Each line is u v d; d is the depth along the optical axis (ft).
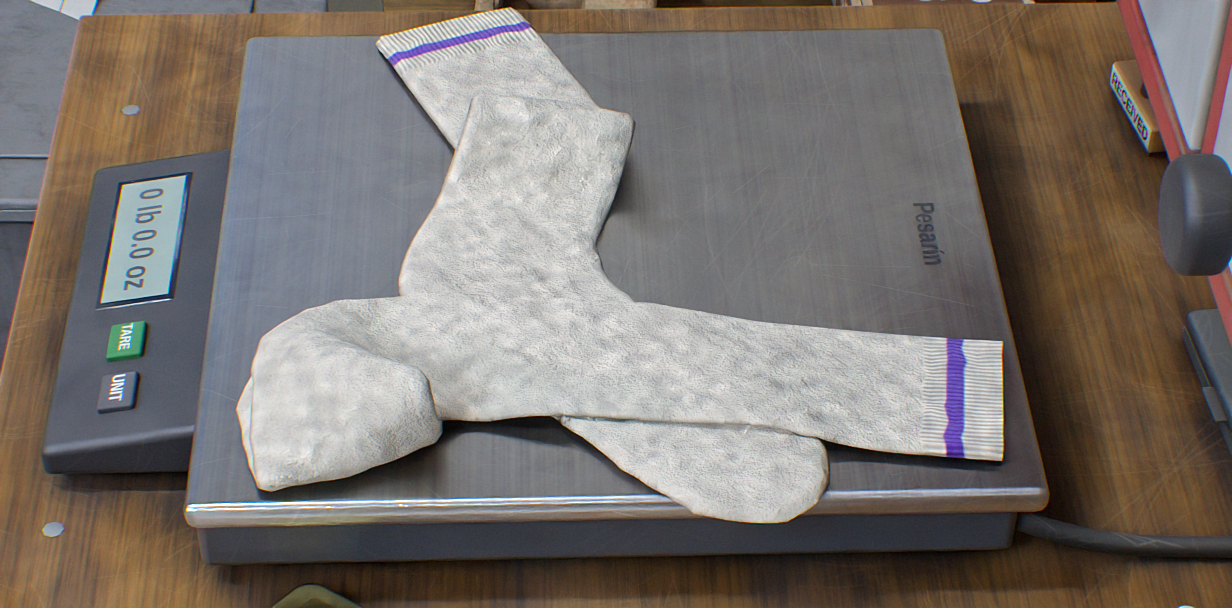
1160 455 3.277
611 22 4.013
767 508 2.947
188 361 3.243
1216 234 1.972
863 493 2.991
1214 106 2.264
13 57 5.921
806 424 3.030
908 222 3.376
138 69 3.903
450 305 3.182
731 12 4.037
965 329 3.213
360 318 3.163
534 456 3.030
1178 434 3.307
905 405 3.077
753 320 3.222
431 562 3.120
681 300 3.250
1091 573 3.117
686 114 3.555
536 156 3.377
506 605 3.067
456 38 3.657
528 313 3.171
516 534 3.050
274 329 3.105
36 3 6.092
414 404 2.935
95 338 3.309
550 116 3.374
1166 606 3.077
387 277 3.280
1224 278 2.223
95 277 3.407
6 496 3.200
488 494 2.981
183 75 3.893
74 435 3.171
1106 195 3.688
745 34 3.705
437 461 3.022
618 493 2.985
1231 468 3.260
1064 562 3.131
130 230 3.468
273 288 3.261
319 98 3.575
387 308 3.187
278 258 3.307
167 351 3.265
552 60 3.618
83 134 3.776
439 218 3.342
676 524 3.049
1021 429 3.074
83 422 3.187
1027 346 3.435
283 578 3.098
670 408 3.041
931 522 3.063
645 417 3.042
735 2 6.498
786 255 3.321
